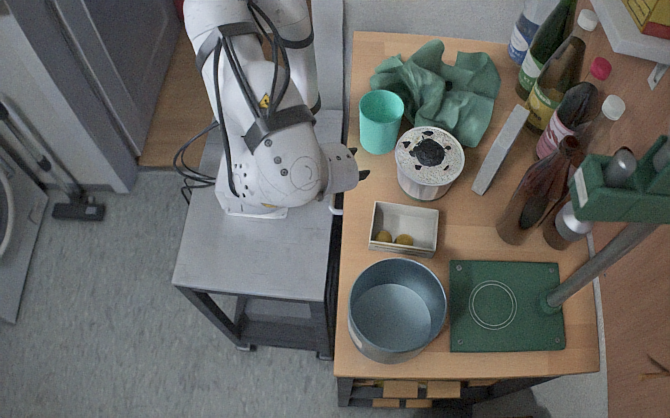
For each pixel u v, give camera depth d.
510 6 0.956
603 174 0.364
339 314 0.725
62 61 1.280
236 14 0.518
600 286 0.689
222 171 0.942
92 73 1.484
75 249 1.783
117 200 1.881
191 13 0.513
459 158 0.755
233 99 0.507
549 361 0.677
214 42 0.508
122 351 1.597
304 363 1.580
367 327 0.713
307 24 0.651
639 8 0.388
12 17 0.993
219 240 0.957
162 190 1.896
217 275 0.923
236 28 0.512
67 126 1.464
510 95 0.915
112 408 1.498
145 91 1.962
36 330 1.624
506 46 0.981
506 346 0.681
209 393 1.533
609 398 0.602
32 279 1.723
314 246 0.947
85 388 1.528
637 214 0.376
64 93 1.321
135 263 1.753
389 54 0.966
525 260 0.755
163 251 1.774
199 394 1.531
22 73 1.216
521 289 0.721
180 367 1.574
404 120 0.886
